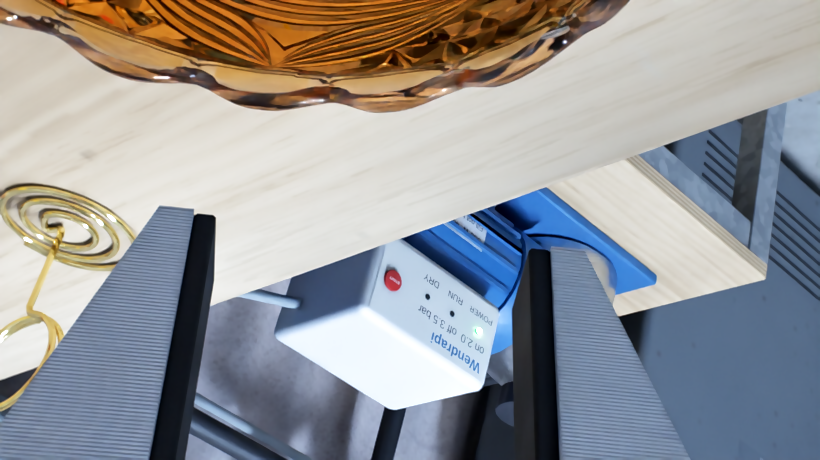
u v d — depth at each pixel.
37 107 0.460
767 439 1.624
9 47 0.435
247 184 0.471
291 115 0.431
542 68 0.385
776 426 1.643
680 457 0.117
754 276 1.375
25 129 0.474
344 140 0.436
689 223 1.323
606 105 0.393
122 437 0.112
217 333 1.453
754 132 1.452
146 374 0.116
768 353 1.670
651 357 1.512
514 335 0.135
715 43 0.362
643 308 1.473
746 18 0.352
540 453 0.117
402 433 1.577
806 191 1.822
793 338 1.715
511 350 1.323
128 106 0.448
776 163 1.441
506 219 1.317
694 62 0.370
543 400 0.120
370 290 1.142
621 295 1.461
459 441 1.633
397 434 1.471
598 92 0.389
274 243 0.501
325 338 1.186
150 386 0.115
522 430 0.124
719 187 1.683
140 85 0.436
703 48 0.365
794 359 1.705
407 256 1.179
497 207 1.351
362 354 1.196
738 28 0.356
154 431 0.114
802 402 1.693
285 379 1.490
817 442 1.694
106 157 0.477
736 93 0.377
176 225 0.127
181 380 0.117
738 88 0.375
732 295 1.648
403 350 1.173
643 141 0.403
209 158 0.463
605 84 0.385
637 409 0.120
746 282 1.387
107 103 0.449
